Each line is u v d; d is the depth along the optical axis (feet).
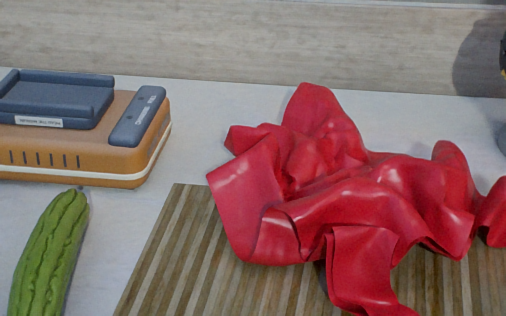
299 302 2.072
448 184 2.186
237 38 3.032
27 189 2.513
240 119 2.875
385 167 2.246
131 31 3.080
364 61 3.002
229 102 2.982
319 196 2.070
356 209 2.087
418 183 2.191
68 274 2.063
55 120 2.483
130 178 2.447
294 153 2.473
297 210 2.051
